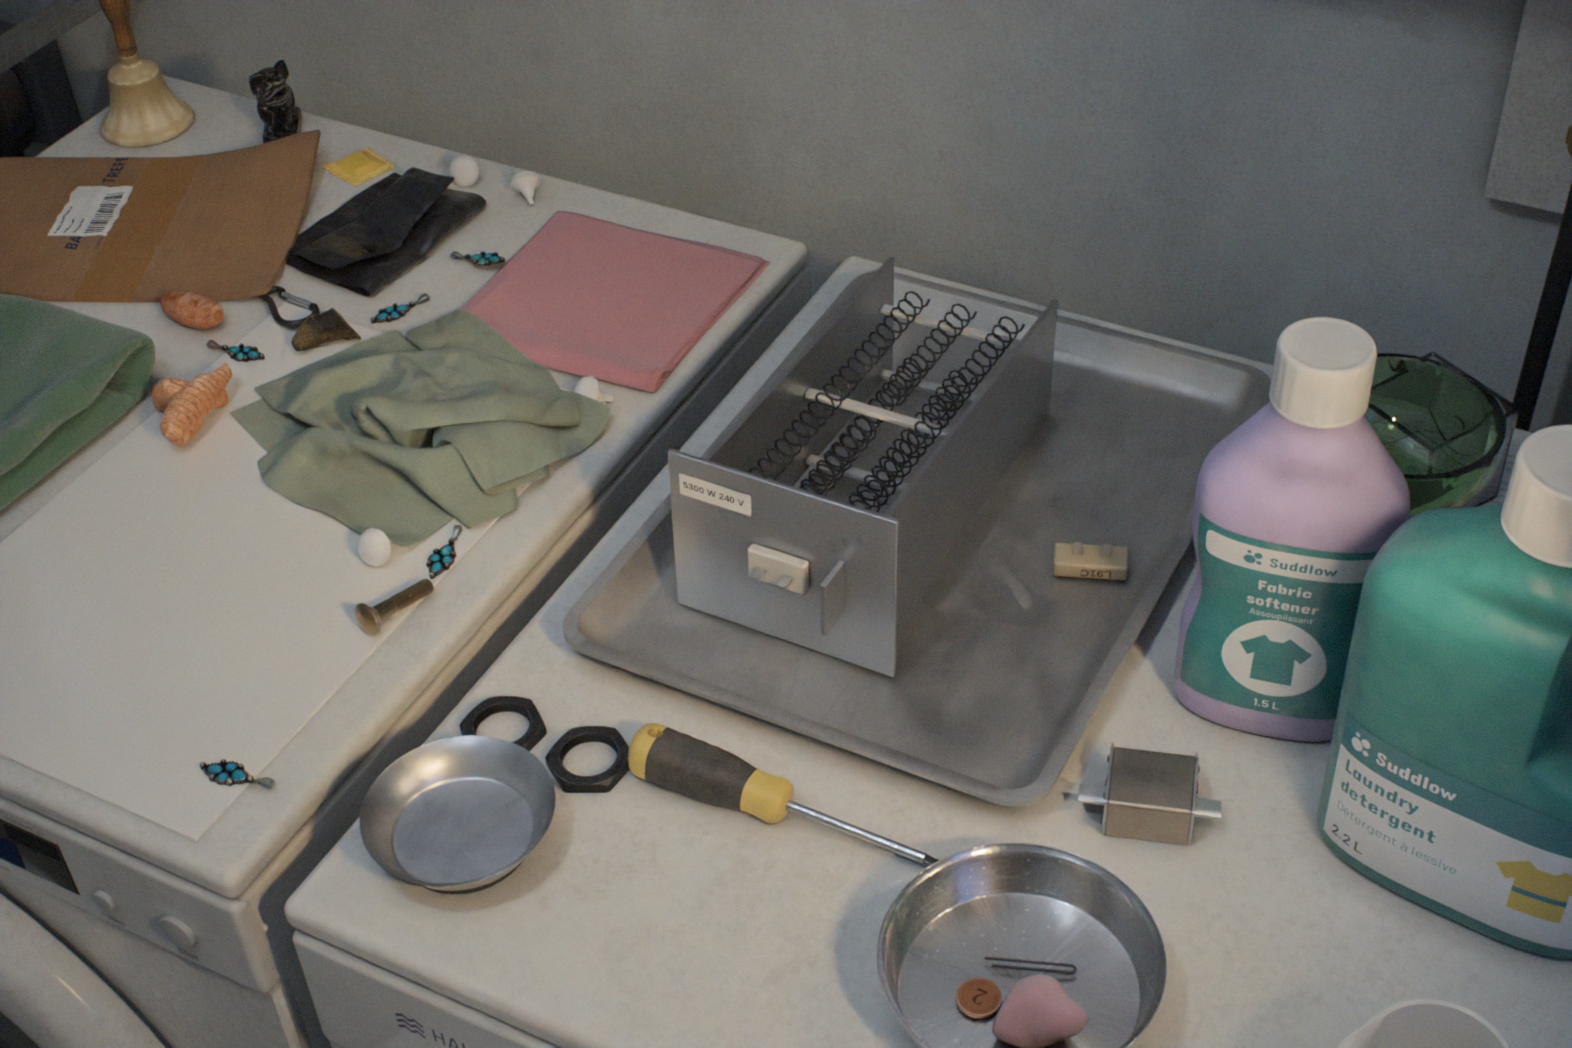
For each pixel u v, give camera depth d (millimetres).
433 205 1672
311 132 1734
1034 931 1106
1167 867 1150
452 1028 1140
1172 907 1129
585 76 1848
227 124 1813
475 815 1185
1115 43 1568
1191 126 1581
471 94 1931
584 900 1149
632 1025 1085
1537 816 1029
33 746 1252
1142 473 1404
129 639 1320
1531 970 1088
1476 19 1421
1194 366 1461
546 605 1333
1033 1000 1042
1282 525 1108
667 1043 1076
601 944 1126
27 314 1548
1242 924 1118
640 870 1164
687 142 1839
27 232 1685
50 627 1331
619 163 1895
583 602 1296
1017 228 1722
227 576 1361
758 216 1853
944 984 1082
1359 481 1088
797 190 1812
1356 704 1073
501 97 1915
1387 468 1098
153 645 1315
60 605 1347
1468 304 1561
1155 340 1478
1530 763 1015
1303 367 1050
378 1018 1180
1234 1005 1079
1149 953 1069
